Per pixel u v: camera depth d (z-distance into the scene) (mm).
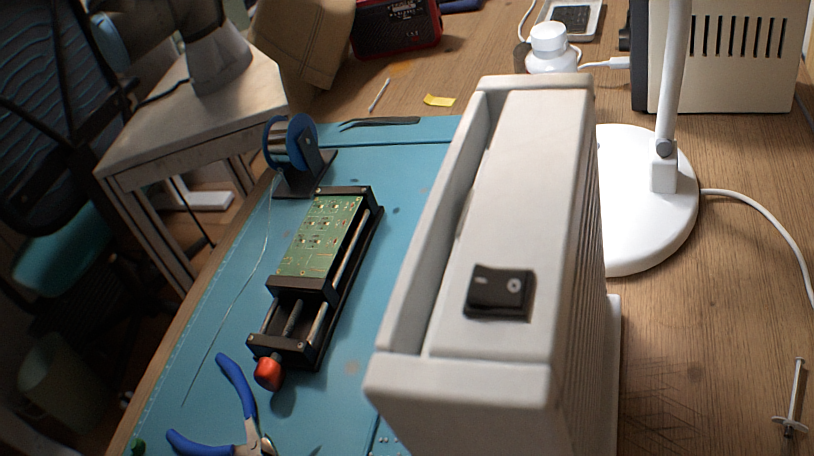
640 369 333
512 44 641
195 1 570
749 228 419
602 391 301
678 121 520
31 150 614
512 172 191
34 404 911
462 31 676
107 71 803
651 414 312
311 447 280
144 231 613
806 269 382
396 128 516
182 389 295
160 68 1281
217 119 584
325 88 573
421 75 597
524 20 688
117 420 943
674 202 413
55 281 711
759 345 344
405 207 432
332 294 342
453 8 715
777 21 456
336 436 287
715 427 305
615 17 690
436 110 541
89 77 755
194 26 585
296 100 572
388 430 294
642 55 479
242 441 276
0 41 505
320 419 294
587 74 239
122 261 1008
